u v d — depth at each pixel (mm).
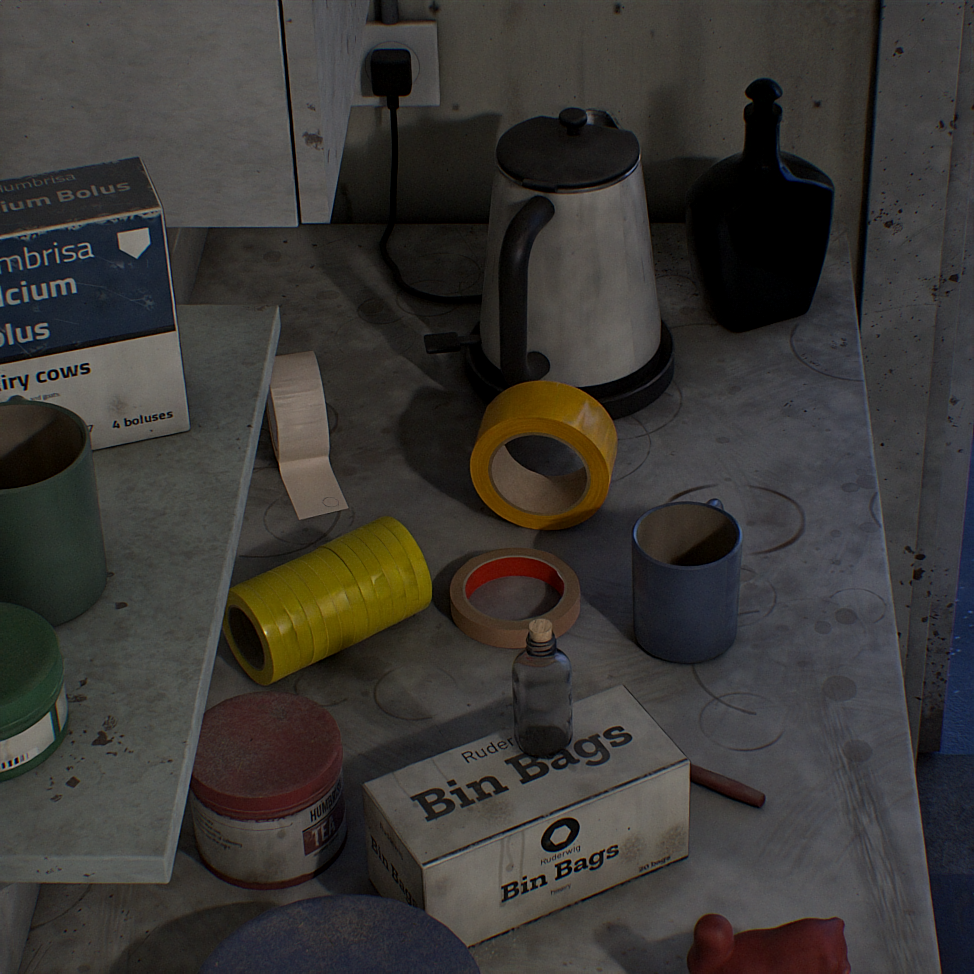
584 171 2073
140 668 1326
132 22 1533
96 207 1403
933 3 2291
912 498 2618
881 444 2580
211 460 1469
